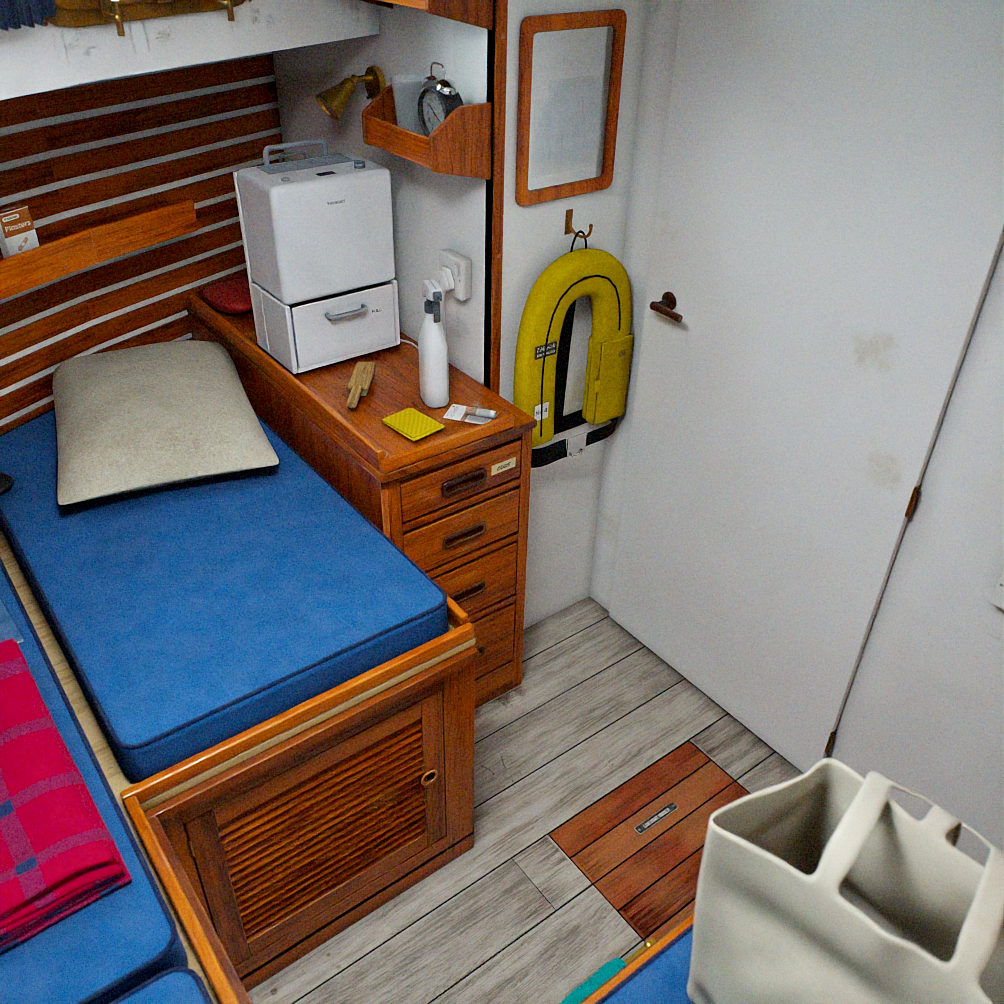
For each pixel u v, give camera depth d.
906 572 1.738
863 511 1.745
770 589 2.018
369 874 1.765
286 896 1.637
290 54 2.237
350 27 1.825
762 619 2.071
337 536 1.697
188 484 1.818
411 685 1.538
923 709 1.814
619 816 2.037
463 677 1.645
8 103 1.816
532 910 1.848
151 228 1.980
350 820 1.648
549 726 2.248
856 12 1.436
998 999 0.843
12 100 1.821
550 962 1.761
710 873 0.883
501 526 2.012
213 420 1.826
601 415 2.173
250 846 1.509
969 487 1.574
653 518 2.266
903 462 1.638
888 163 1.476
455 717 1.690
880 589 1.778
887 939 0.762
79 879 1.076
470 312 1.971
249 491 1.806
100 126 1.998
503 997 1.704
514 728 2.240
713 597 2.182
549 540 2.412
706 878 0.891
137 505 1.756
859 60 1.457
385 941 1.790
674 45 1.763
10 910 1.034
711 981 0.944
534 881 1.901
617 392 2.168
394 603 1.551
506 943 1.790
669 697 2.335
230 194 2.358
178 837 1.391
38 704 1.306
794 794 0.901
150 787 1.306
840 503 1.783
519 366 1.959
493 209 1.780
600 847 1.972
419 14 1.764
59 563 1.620
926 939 0.899
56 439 1.962
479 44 1.650
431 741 1.679
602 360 2.080
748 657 2.153
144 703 1.354
